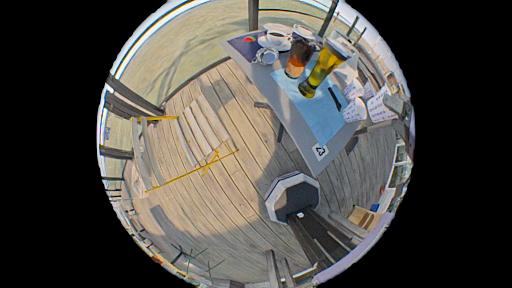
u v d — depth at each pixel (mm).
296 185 737
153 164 308
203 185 960
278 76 327
